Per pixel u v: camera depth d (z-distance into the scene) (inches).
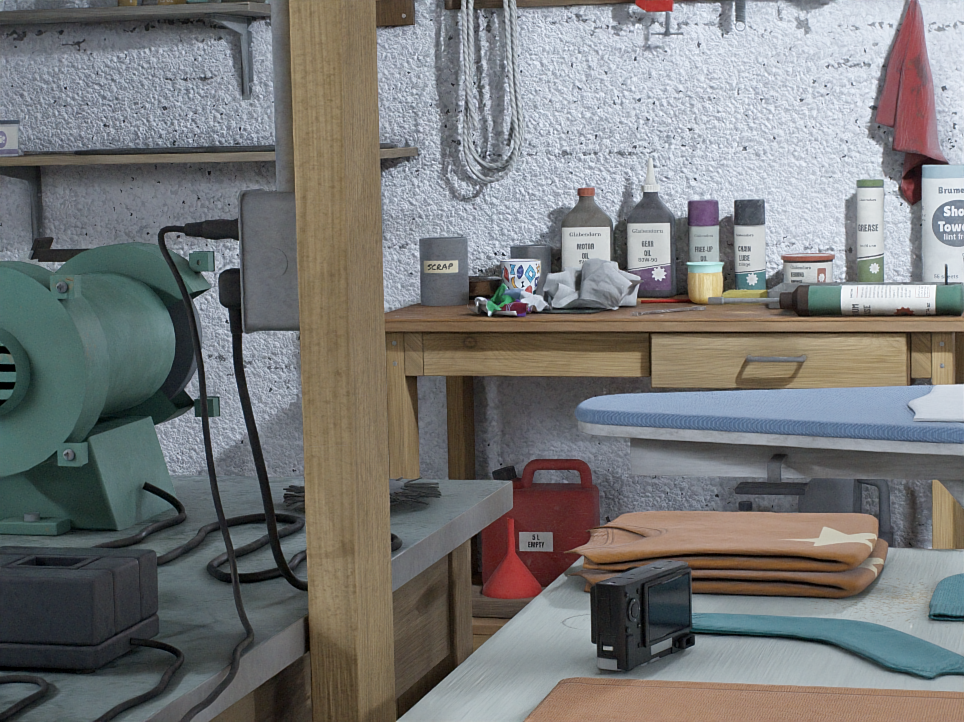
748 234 188.21
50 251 90.70
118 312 84.57
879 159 189.55
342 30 65.70
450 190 198.71
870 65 188.86
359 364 67.33
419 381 201.09
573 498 189.93
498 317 176.07
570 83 195.15
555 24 195.10
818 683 68.22
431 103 198.26
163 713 57.59
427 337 177.85
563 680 68.59
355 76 66.87
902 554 87.53
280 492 90.64
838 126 190.02
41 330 78.79
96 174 206.53
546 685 68.75
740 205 188.25
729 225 193.06
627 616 69.49
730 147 192.40
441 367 177.83
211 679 60.73
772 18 190.63
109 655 61.70
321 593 67.41
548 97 195.68
